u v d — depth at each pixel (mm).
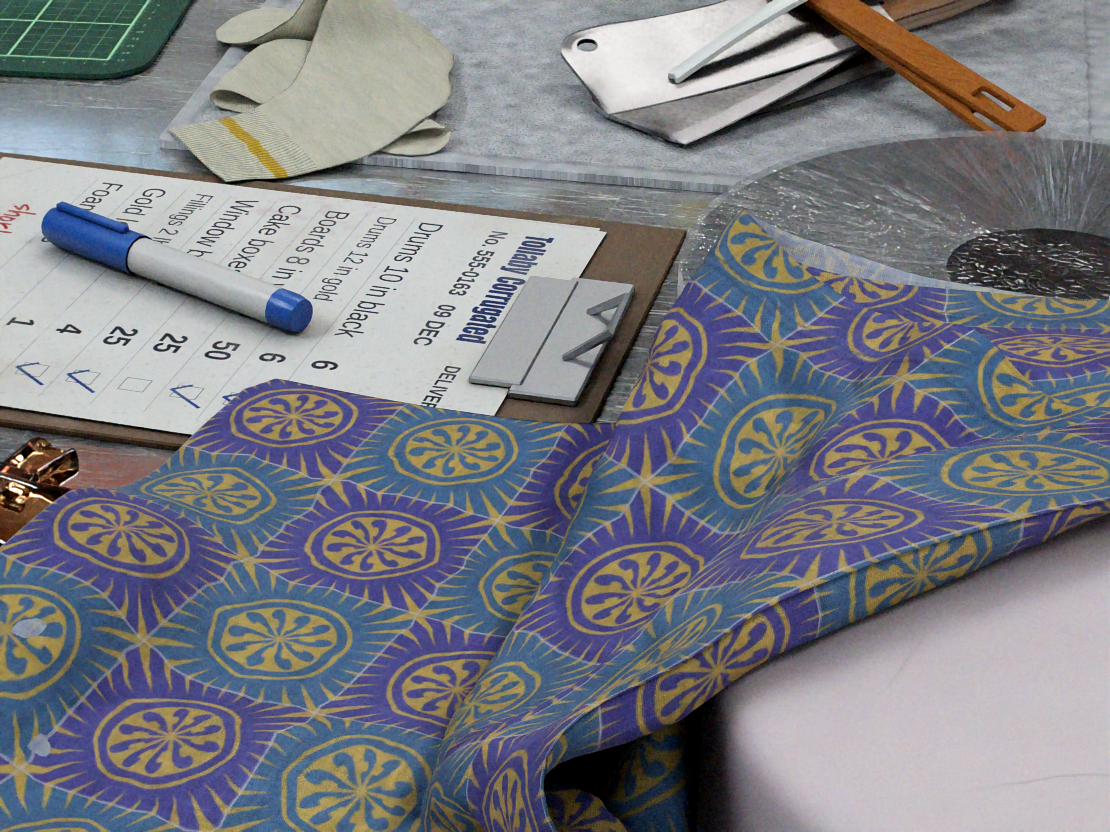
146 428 891
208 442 877
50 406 902
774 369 768
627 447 769
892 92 1186
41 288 987
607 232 1044
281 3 1282
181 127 1129
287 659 765
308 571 809
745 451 752
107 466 873
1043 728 552
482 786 580
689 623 596
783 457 744
